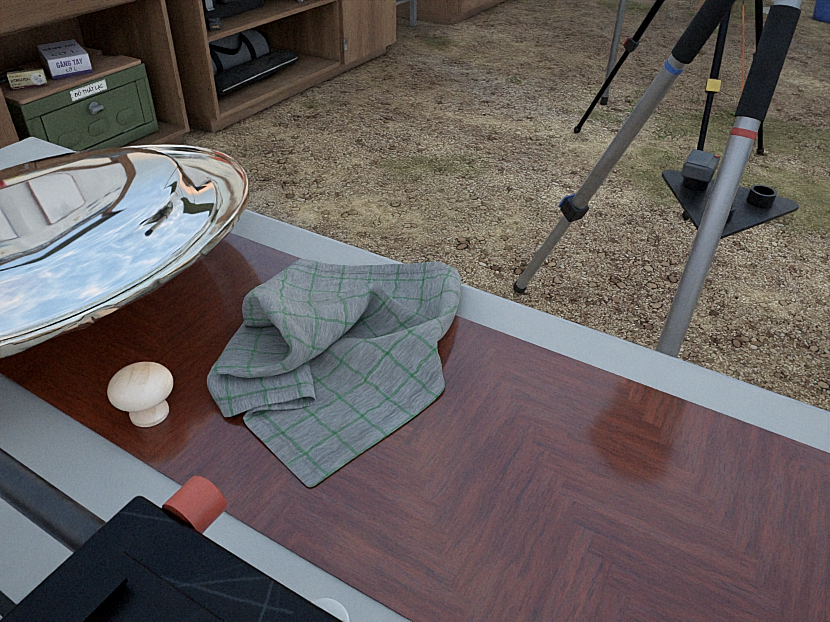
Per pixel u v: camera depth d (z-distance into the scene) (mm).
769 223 2079
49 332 356
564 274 1817
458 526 338
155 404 371
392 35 3328
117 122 2194
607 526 339
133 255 420
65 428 385
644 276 1819
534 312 486
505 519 342
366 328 463
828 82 3287
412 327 428
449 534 334
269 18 2550
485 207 2113
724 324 1654
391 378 415
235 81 2611
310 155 2400
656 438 388
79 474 359
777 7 812
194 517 240
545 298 1726
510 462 372
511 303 494
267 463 368
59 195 476
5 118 1770
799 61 3570
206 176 537
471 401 410
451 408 405
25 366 426
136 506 243
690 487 360
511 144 2518
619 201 2169
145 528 235
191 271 517
